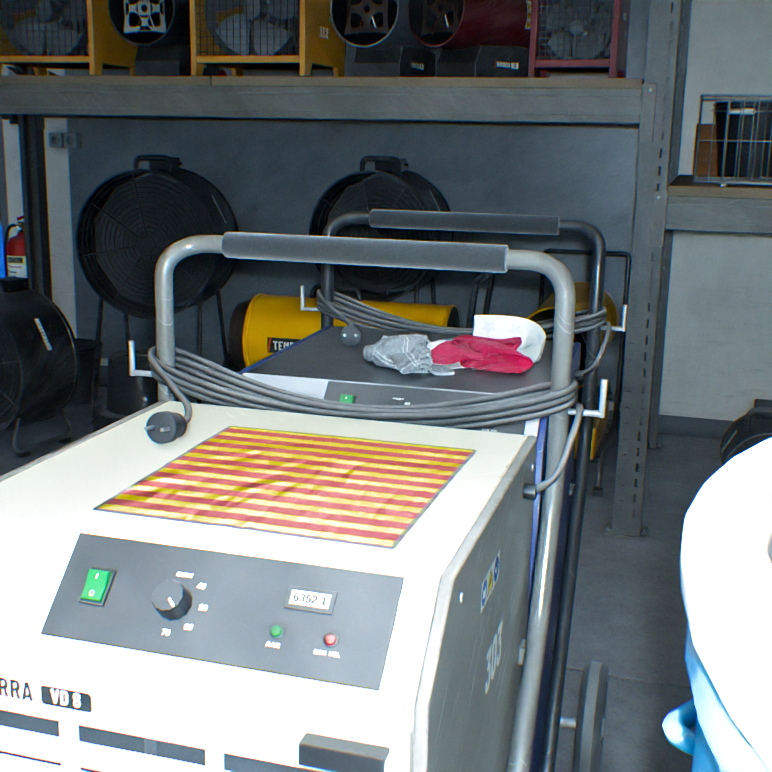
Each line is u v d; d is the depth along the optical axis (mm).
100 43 3649
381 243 1358
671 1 3007
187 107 3492
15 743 944
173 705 880
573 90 3134
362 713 830
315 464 1150
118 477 1099
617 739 2233
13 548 961
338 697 834
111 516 988
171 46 3690
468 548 929
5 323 3939
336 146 4705
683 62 3989
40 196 4903
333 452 1196
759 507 494
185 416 1291
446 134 4557
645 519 3527
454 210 4616
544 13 3201
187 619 887
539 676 1262
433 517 1002
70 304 5270
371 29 3470
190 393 1423
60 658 903
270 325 3708
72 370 4185
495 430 1496
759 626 374
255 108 3427
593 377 1963
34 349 4005
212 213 4343
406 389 1560
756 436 3338
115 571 922
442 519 997
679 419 4539
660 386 4267
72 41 3697
